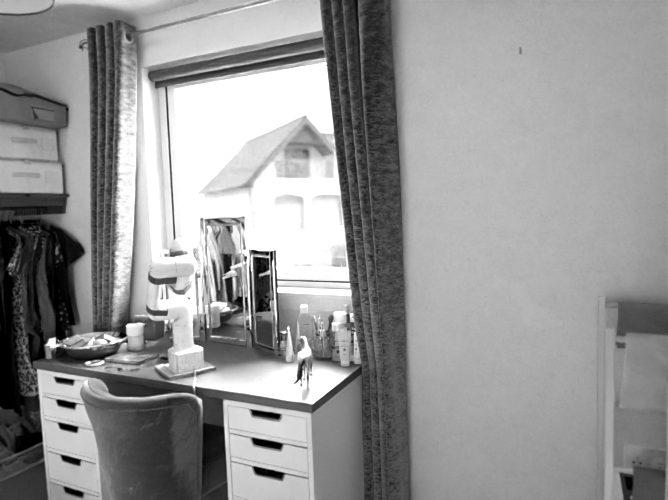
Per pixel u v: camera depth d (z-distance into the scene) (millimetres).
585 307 1854
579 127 1814
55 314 2875
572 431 1907
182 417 1789
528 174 1900
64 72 2914
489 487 2059
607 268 1813
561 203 1860
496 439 2032
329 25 2012
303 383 1890
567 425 1913
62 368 2220
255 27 2349
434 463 2152
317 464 1735
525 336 1952
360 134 1990
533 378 1952
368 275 2025
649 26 1698
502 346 1992
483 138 1958
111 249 2632
